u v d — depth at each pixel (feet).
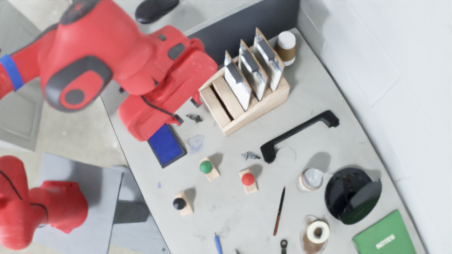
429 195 2.148
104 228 3.400
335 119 2.758
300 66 3.028
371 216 2.625
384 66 2.046
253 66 2.319
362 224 2.619
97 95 1.530
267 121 2.935
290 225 2.695
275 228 2.671
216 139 2.945
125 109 1.888
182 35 1.708
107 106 3.140
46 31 1.627
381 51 1.989
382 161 2.784
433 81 1.591
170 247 2.753
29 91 6.105
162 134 2.954
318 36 2.835
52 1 7.400
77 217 3.312
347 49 2.445
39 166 6.312
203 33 2.488
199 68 1.934
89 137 6.335
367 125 2.770
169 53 1.680
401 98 2.022
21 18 5.519
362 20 2.021
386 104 2.267
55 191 3.073
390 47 1.865
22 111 5.913
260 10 2.559
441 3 1.223
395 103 2.131
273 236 2.688
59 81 1.394
